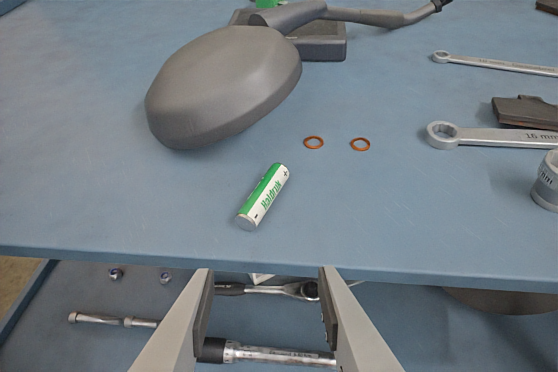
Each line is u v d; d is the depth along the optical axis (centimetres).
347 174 26.1
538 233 22.1
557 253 21.1
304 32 37.7
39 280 56.9
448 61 37.2
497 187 24.9
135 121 31.1
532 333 50.6
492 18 45.2
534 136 27.7
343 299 12.2
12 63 39.1
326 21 39.6
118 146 28.8
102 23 46.4
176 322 10.8
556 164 23.6
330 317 11.9
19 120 31.6
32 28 45.7
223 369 48.0
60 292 56.3
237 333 51.4
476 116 30.7
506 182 25.2
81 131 30.3
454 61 37.0
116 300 55.2
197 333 11.3
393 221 23.0
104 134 29.9
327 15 34.4
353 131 29.6
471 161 26.8
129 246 22.0
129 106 32.8
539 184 23.3
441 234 22.2
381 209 23.7
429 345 49.7
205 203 24.3
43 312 54.1
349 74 36.1
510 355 48.6
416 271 20.5
